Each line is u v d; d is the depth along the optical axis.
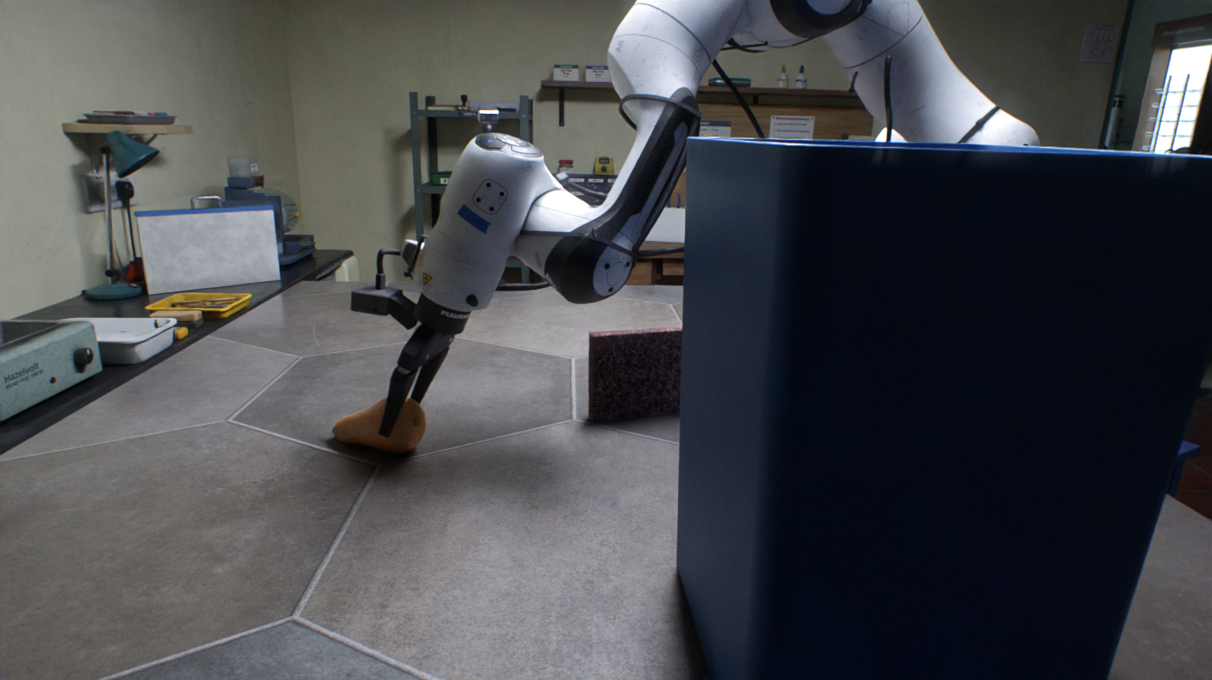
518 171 0.706
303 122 2.913
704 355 0.483
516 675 0.498
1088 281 0.342
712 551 0.477
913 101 0.875
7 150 1.429
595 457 0.831
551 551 0.644
